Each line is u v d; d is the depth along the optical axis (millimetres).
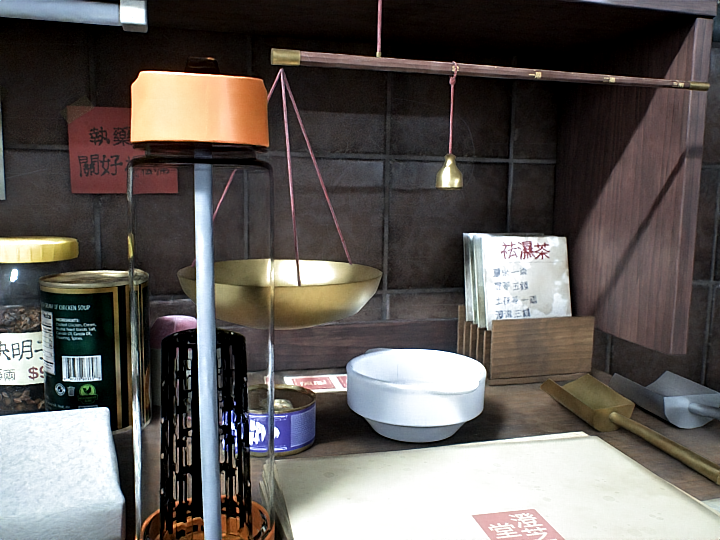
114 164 670
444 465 442
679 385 632
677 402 572
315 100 723
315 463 442
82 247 677
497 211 799
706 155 871
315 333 738
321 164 733
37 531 355
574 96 767
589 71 739
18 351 568
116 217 682
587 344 717
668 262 627
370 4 569
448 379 604
